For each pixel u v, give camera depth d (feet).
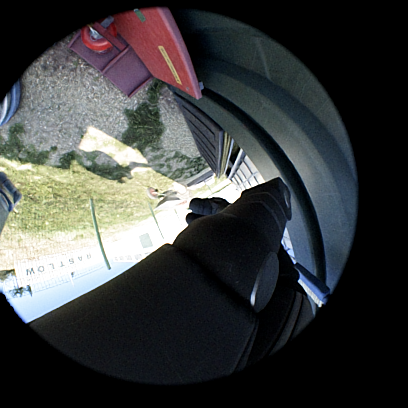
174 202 11.055
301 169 0.478
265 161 0.966
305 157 0.388
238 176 3.439
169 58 0.632
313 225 0.495
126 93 1.870
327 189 0.254
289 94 0.260
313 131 0.236
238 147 2.779
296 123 0.325
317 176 0.326
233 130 1.275
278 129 0.529
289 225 0.877
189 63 0.576
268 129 0.649
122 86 1.646
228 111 1.069
